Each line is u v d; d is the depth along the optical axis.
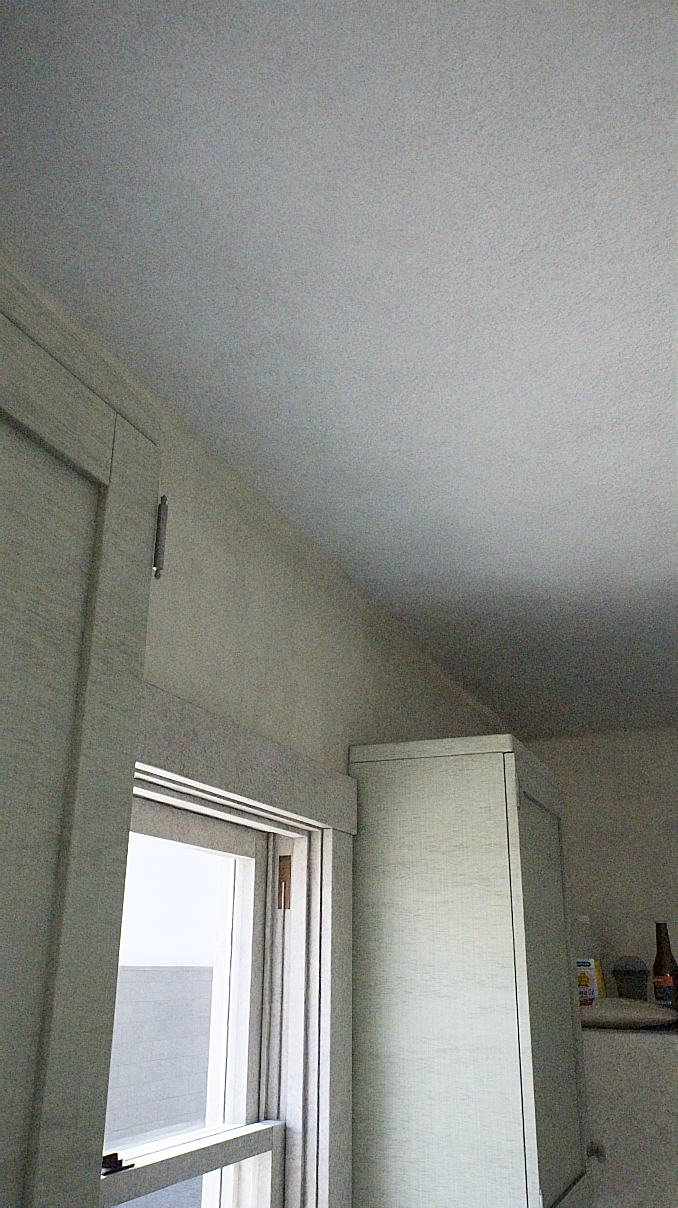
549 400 1.288
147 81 0.829
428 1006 1.599
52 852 0.551
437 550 1.756
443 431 1.366
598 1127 1.896
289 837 1.674
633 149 0.891
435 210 0.967
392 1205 1.519
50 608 0.579
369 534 1.695
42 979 0.530
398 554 1.776
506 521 1.639
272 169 0.920
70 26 0.781
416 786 1.736
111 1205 1.099
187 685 1.311
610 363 1.208
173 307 1.115
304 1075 1.520
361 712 1.911
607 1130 1.888
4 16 0.773
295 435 1.381
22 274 1.063
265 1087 1.535
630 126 0.867
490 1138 1.495
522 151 0.895
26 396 0.572
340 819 1.680
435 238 1.004
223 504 1.480
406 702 2.185
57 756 0.566
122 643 0.629
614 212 0.966
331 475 1.493
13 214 0.979
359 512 1.613
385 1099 1.577
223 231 0.998
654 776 3.002
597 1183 1.864
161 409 1.315
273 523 1.631
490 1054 1.536
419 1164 1.524
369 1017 1.632
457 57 0.804
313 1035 1.541
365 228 0.992
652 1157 1.842
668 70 0.812
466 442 1.394
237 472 1.487
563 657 2.351
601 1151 1.804
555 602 1.998
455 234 0.998
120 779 0.608
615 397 1.279
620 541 1.710
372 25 0.777
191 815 1.459
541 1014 1.648
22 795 0.535
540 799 1.847
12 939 0.513
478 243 1.010
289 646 1.636
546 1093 1.605
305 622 1.713
